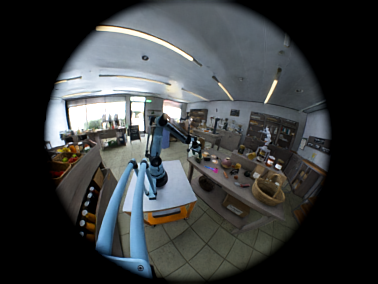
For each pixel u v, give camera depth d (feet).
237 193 1.159
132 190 1.022
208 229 1.412
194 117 15.783
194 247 0.756
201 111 13.983
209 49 1.895
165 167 2.017
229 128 9.735
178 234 1.219
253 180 1.447
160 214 1.412
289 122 3.225
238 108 8.781
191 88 7.909
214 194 2.550
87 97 3.506
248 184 1.297
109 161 3.866
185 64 3.430
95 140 4.102
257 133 7.043
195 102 15.830
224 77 4.221
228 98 8.925
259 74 2.209
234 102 9.059
